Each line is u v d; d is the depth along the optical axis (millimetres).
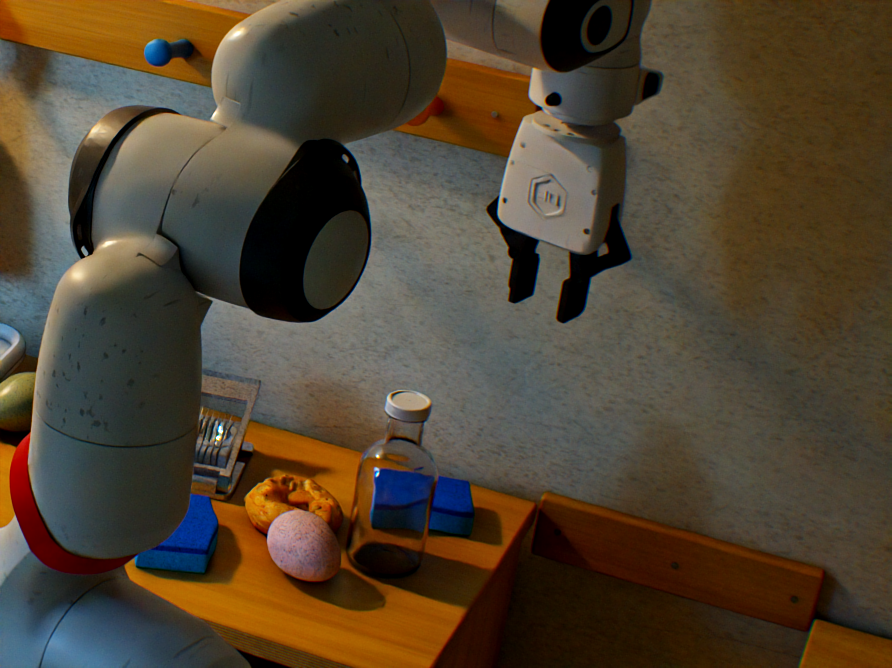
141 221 1341
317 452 2092
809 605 1932
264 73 1337
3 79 2159
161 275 1311
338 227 1294
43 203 2188
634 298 1930
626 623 2045
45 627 1399
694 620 2010
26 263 2223
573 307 1751
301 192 1292
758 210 1848
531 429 2023
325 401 2116
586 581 2050
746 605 1962
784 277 1857
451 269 2005
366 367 2082
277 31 1341
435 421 2067
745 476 1937
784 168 1825
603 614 2054
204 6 2017
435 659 1760
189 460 1353
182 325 1306
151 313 1292
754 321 1884
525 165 1728
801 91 1795
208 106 2064
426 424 2073
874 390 1852
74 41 2086
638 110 1869
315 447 2102
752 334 1889
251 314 2121
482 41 1610
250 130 1343
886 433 1860
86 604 1399
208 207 1311
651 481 1983
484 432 2047
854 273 1826
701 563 1970
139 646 1363
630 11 1606
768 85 1807
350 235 1302
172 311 1300
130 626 1377
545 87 1677
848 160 1795
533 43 1569
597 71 1650
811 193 1821
